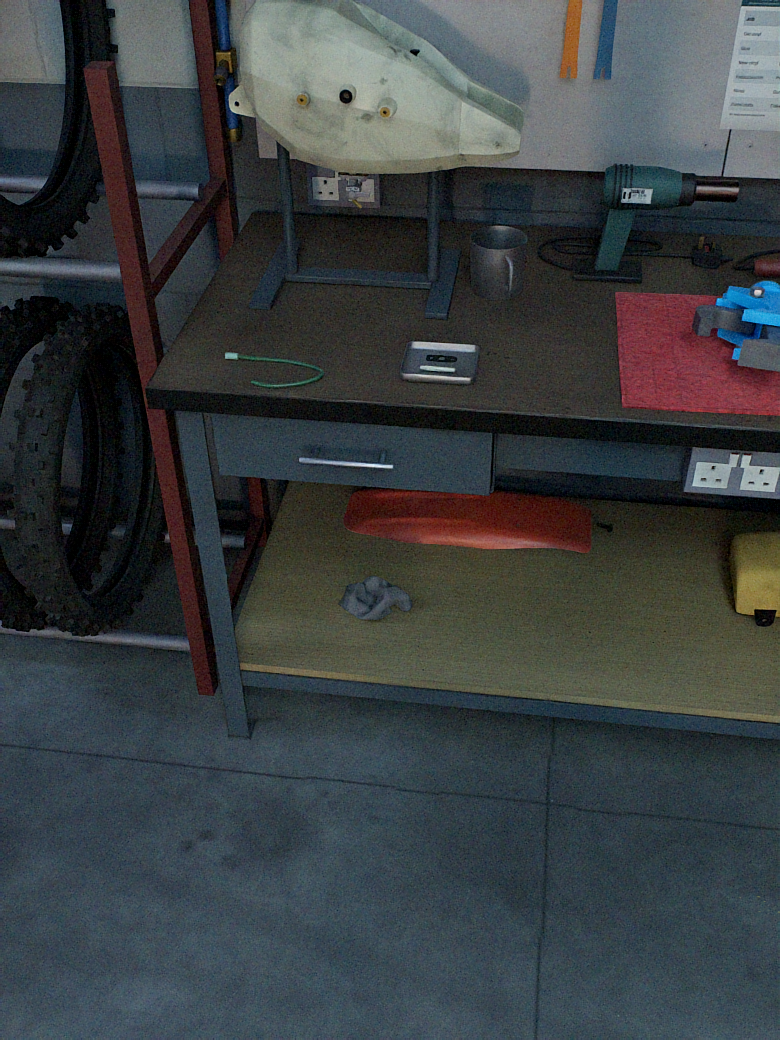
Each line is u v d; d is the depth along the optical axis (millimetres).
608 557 2365
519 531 2384
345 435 1715
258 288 1925
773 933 1902
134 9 2025
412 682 2093
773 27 1854
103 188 2053
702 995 1816
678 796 2132
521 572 2330
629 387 1664
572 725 2277
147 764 2211
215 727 2286
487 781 2167
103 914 1948
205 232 2288
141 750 2240
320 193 2155
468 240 2102
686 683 2072
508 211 2163
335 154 1735
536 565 2347
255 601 2269
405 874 2004
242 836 2073
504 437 1727
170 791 2158
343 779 2175
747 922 1919
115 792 2158
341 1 1673
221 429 1743
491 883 1987
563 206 2141
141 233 1714
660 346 1762
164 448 1945
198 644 2257
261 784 2168
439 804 2125
